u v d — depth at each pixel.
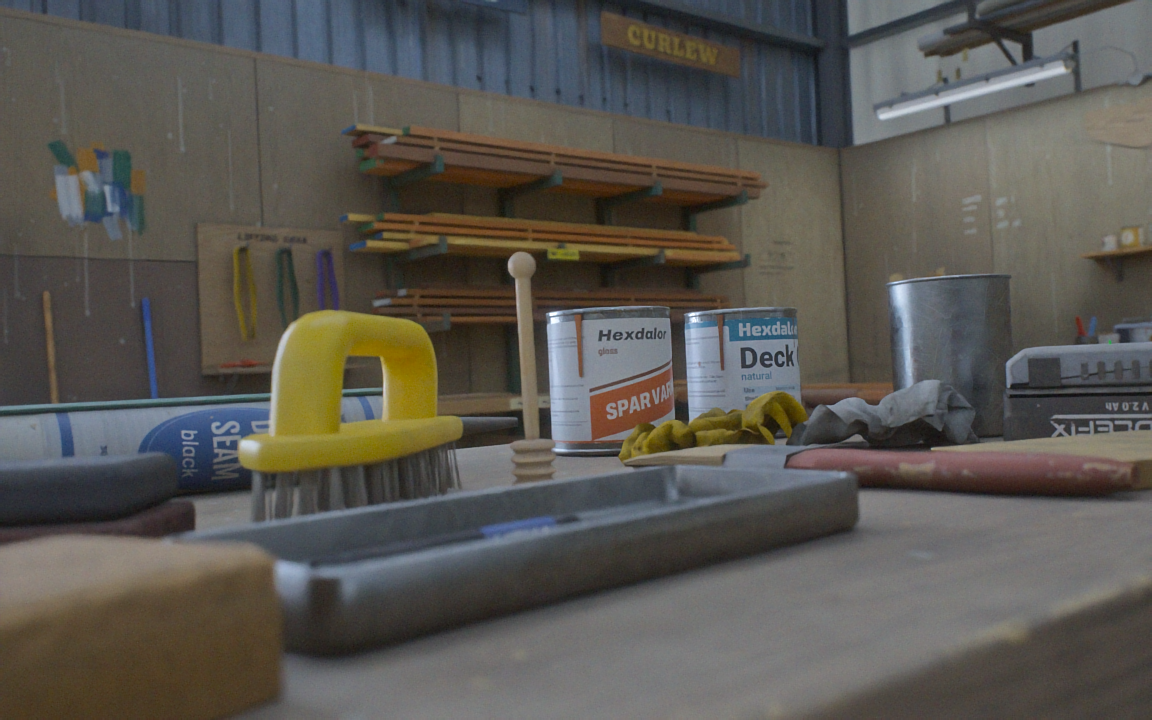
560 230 5.652
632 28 6.504
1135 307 6.129
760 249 7.079
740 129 7.361
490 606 0.231
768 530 0.302
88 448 0.521
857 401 0.656
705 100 7.188
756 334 0.779
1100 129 6.255
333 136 5.092
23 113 4.234
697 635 0.213
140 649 0.160
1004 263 6.730
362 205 5.171
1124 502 0.375
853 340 7.615
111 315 4.400
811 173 7.473
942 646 0.199
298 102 4.987
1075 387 0.578
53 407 0.525
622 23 6.453
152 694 0.161
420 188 5.389
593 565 0.253
